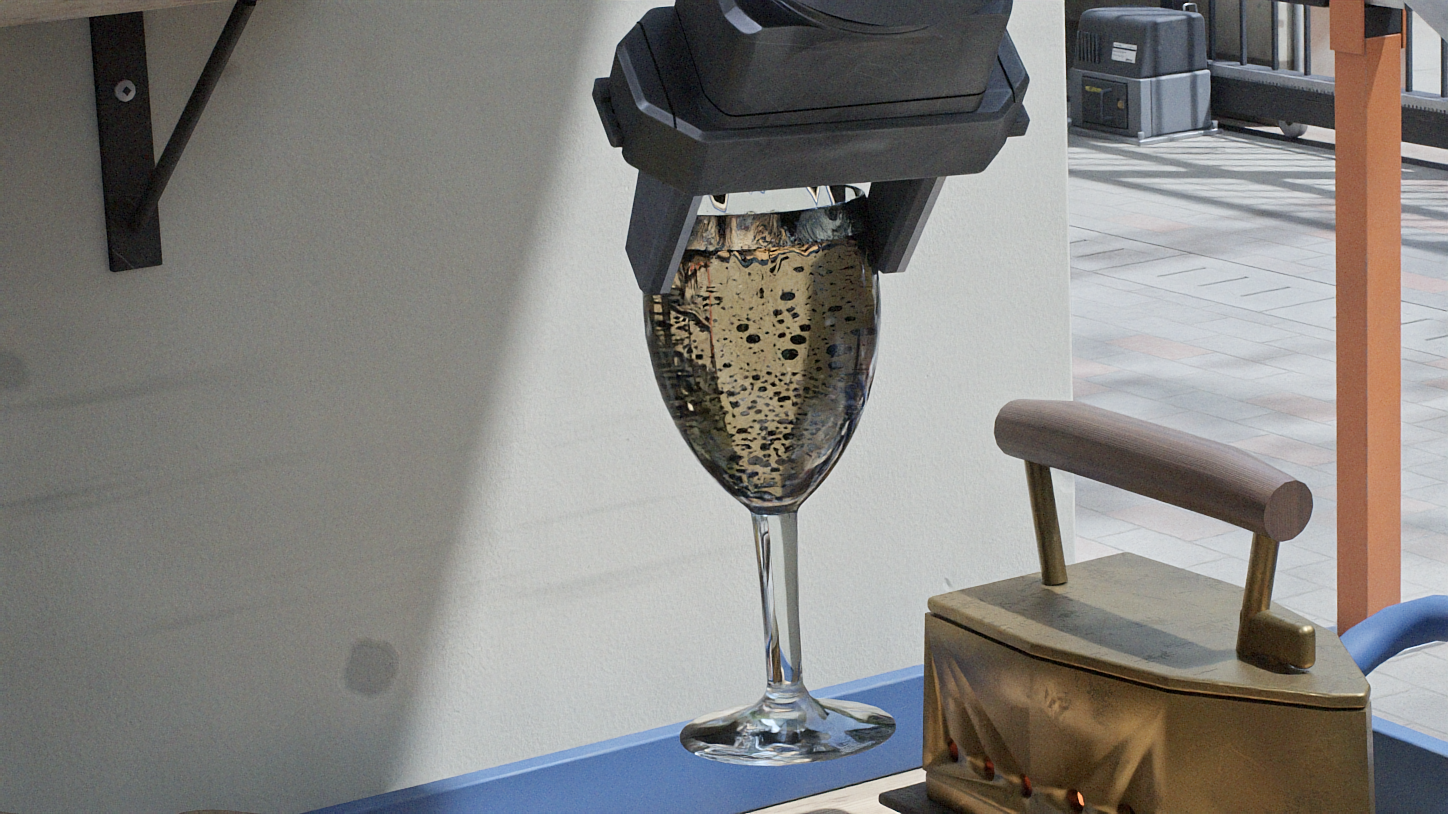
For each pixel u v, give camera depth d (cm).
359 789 175.3
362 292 170.7
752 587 185.5
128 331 164.7
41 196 161.3
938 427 189.9
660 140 104.1
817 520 186.9
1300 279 703.7
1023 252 190.9
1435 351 641.5
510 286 174.8
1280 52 866.4
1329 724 157.2
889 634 190.6
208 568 168.9
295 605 171.7
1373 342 470.3
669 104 103.8
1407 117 816.0
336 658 173.4
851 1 98.8
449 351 173.7
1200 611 169.1
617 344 178.6
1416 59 955.3
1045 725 166.0
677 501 182.1
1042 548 174.0
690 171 104.3
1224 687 159.1
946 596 173.1
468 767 178.3
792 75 102.6
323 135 168.1
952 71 104.4
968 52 104.0
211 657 169.8
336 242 169.5
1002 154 189.0
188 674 169.4
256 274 167.6
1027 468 173.9
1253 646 161.8
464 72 171.5
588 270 177.0
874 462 188.1
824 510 187.0
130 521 166.4
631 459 180.2
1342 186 468.7
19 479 163.2
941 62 104.0
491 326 174.7
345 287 170.1
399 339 172.1
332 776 174.4
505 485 176.6
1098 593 172.5
